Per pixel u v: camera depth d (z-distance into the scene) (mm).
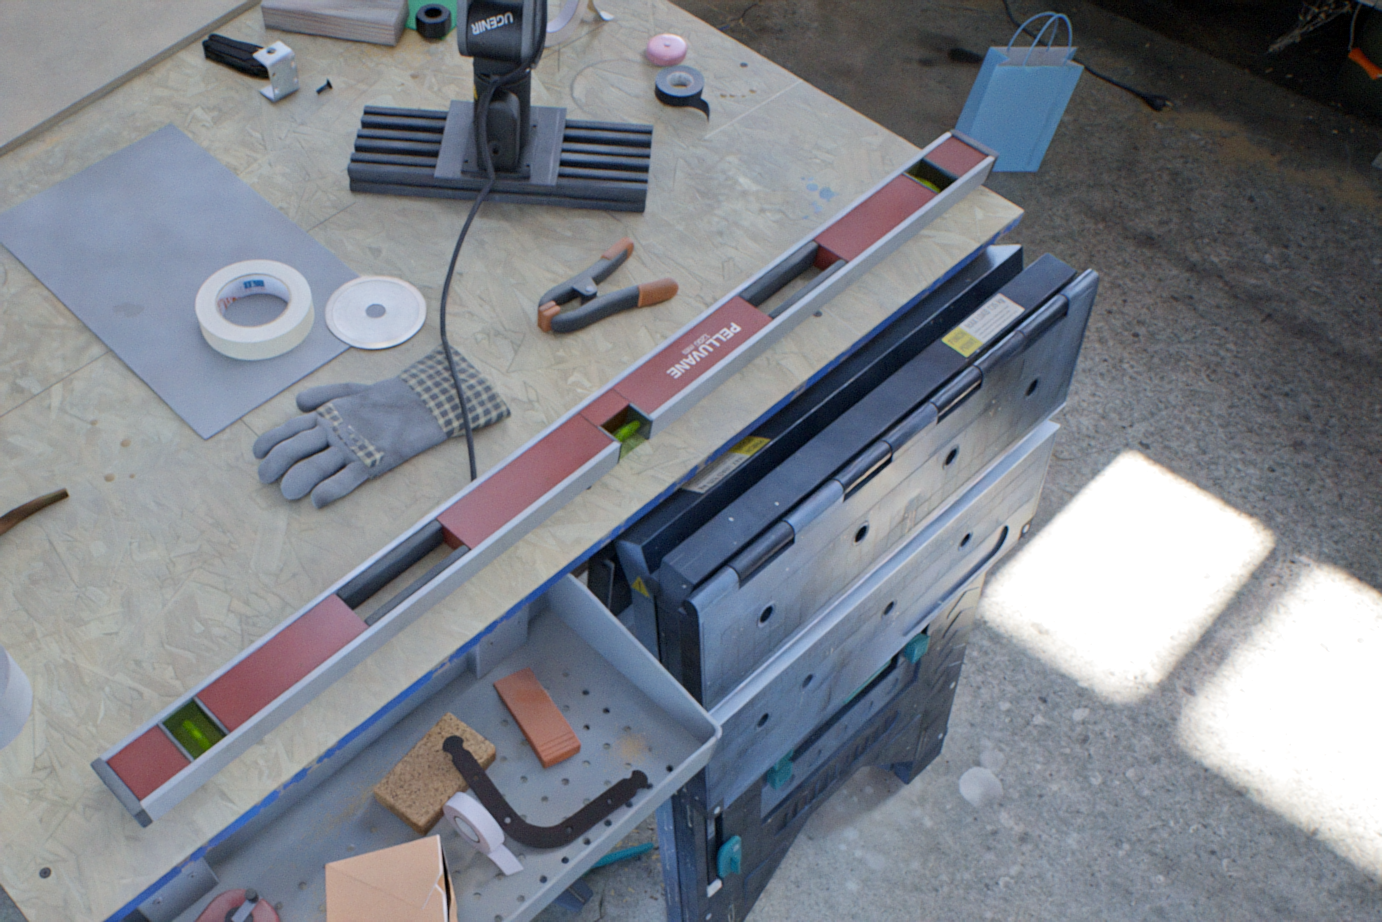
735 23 2974
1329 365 2389
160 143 1293
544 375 1123
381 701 955
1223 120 2761
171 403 1110
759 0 3021
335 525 1042
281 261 1200
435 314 1164
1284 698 2025
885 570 1282
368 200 1247
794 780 1568
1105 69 2860
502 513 1008
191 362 1135
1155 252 2554
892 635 1389
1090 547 2183
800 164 1263
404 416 1069
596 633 1081
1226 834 1907
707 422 1092
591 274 1158
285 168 1274
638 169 1225
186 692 927
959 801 1943
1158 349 2418
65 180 1266
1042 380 1266
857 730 1634
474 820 958
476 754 1023
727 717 1197
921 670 1653
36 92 1325
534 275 1188
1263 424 2318
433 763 1020
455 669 1081
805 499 1099
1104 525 2207
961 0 3004
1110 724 2006
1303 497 2230
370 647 965
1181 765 1967
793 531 1075
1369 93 2731
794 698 1292
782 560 1086
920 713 1765
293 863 1008
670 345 1099
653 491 1054
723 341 1101
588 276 1157
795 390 1115
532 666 1099
